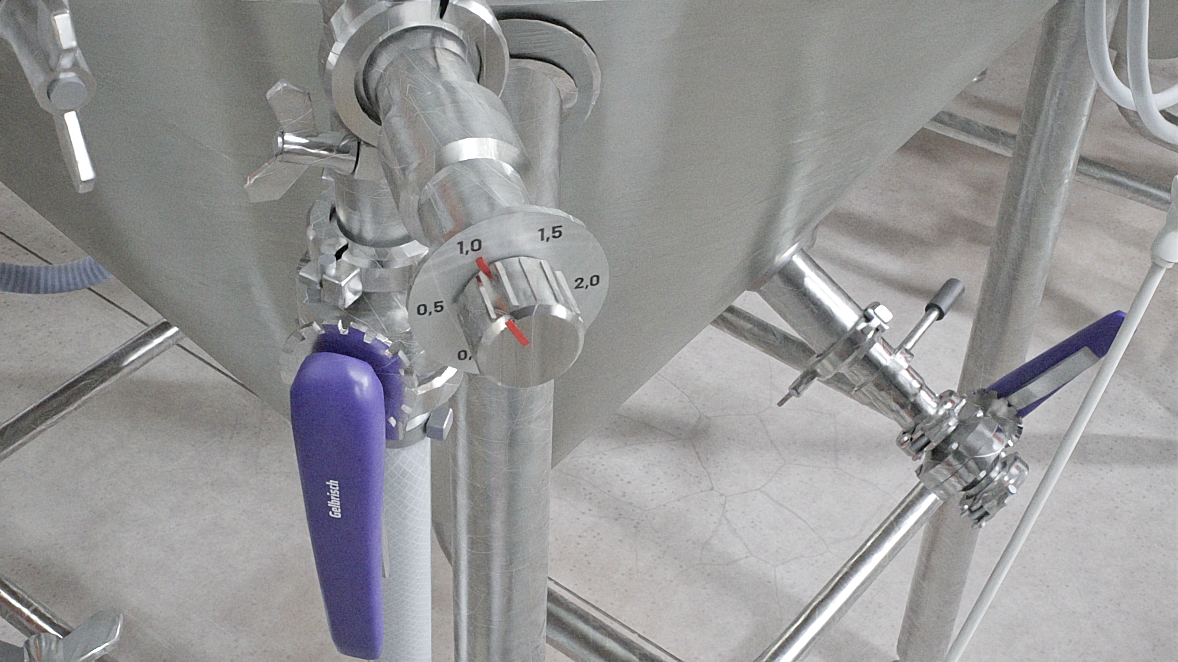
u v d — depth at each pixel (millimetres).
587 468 2482
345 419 706
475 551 1074
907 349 1428
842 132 1064
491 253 507
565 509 2423
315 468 729
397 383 721
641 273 1179
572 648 1847
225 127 927
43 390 2559
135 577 2308
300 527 2382
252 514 2396
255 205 1028
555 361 507
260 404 2553
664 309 1286
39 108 965
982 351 1813
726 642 2263
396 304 735
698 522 2414
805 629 1714
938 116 2479
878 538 1804
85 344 2634
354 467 724
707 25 848
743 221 1153
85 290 2725
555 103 876
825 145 1073
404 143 549
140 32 838
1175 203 1110
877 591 2335
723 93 930
